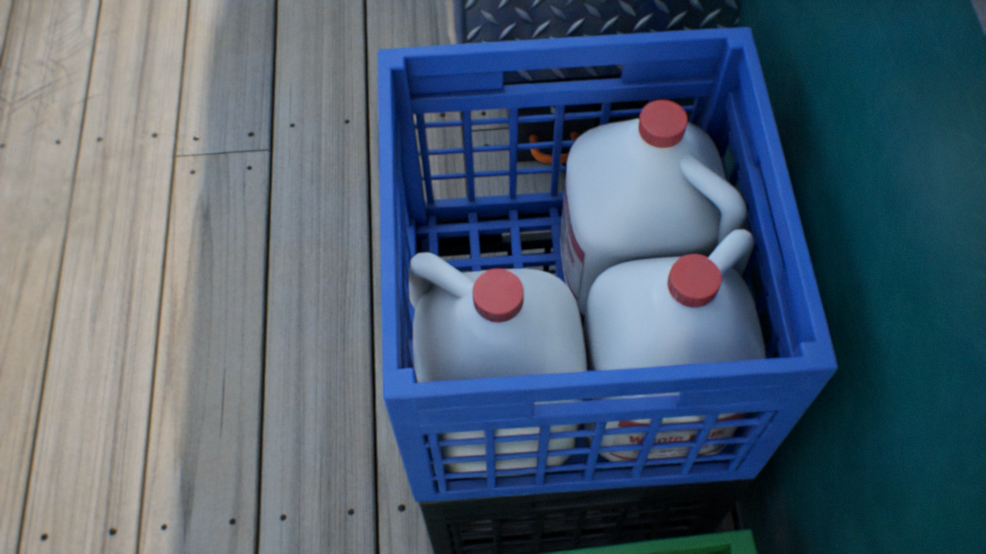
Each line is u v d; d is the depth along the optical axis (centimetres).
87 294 137.0
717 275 75.6
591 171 89.2
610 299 83.2
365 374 130.6
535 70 107.2
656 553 91.8
